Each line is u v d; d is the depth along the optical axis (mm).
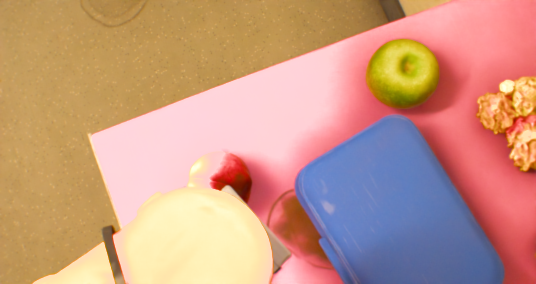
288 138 958
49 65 1750
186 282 418
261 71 976
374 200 868
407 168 876
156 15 1777
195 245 421
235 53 1760
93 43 1762
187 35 1768
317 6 1785
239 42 1765
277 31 1772
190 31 1770
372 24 1778
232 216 426
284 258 568
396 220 864
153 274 419
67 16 1775
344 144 884
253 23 1775
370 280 850
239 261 421
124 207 938
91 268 424
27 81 1742
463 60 982
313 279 923
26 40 1762
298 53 1762
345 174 874
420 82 907
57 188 1692
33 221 1677
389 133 884
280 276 924
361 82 974
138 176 946
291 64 978
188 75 1748
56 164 1703
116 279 417
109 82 1743
